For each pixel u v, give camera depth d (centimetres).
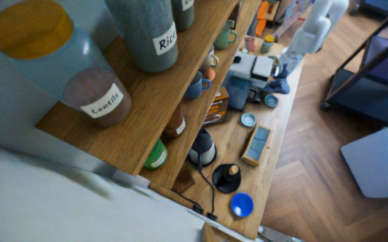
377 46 175.3
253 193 98.5
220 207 95.8
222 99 91.9
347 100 204.6
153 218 31.7
